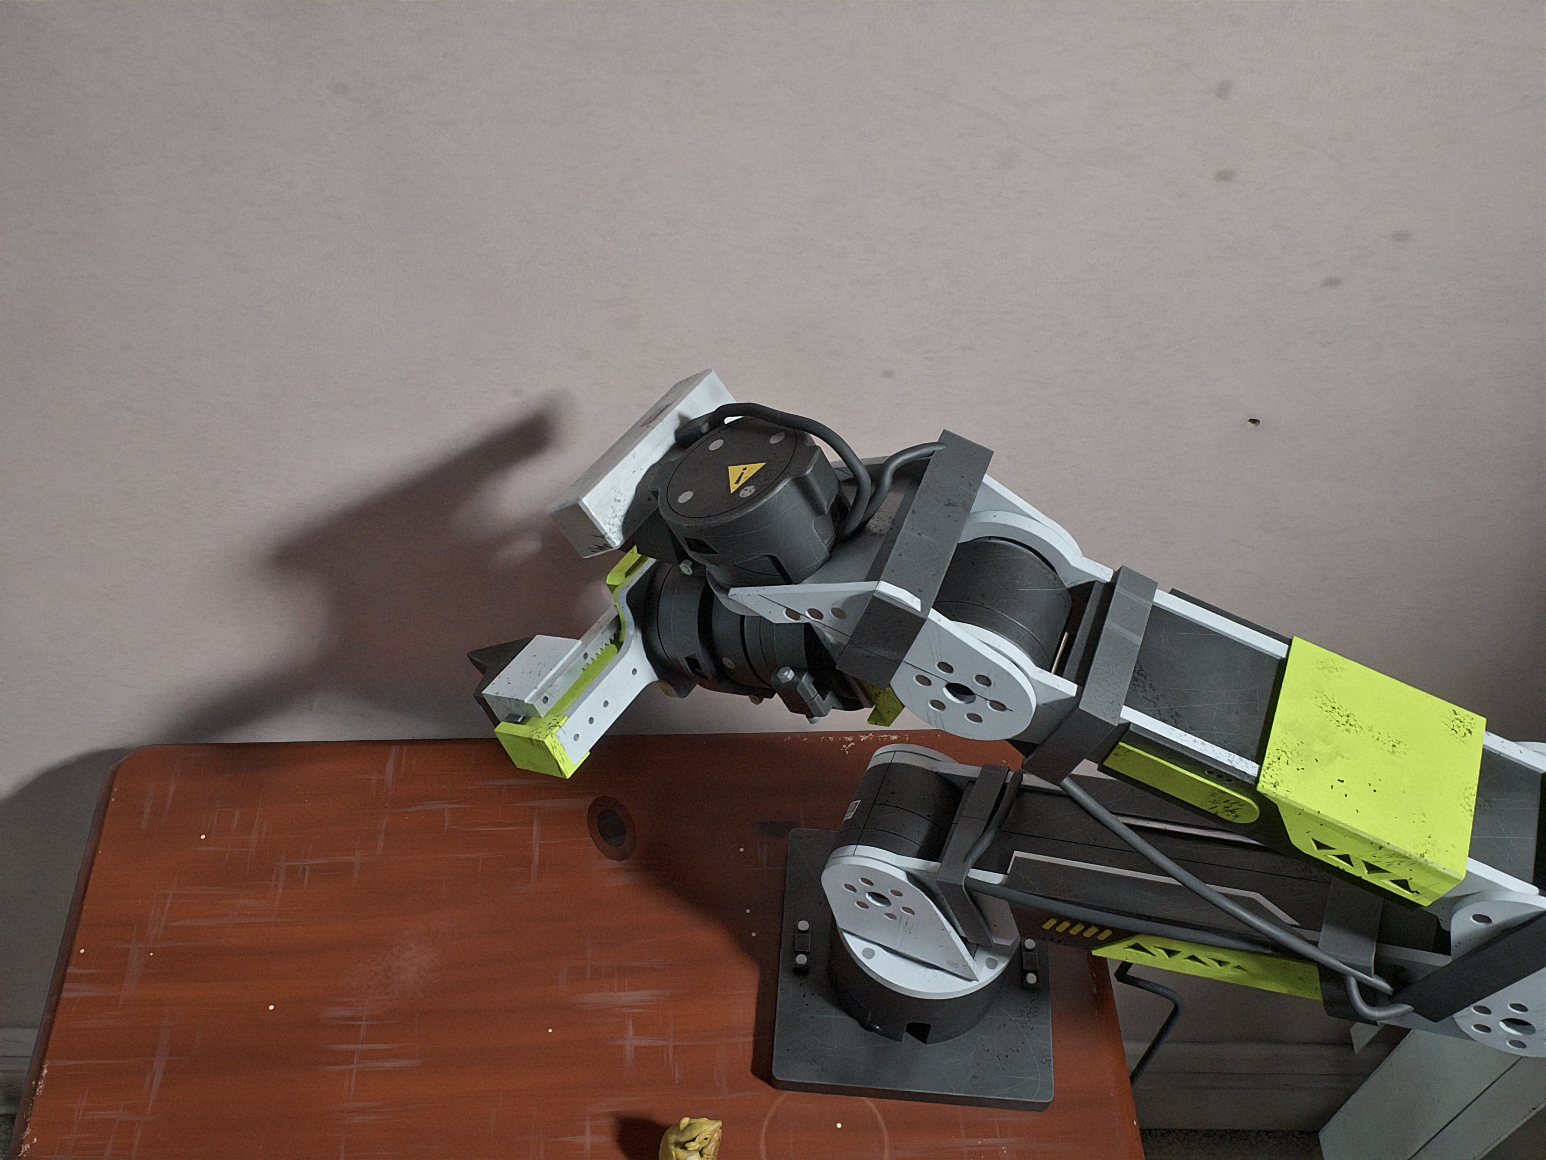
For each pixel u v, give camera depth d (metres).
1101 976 0.816
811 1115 0.760
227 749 0.877
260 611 0.835
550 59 0.559
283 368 0.686
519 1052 0.774
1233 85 0.568
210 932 0.808
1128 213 0.616
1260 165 0.597
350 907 0.819
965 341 0.673
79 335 0.670
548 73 0.564
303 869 0.832
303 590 0.819
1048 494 0.756
